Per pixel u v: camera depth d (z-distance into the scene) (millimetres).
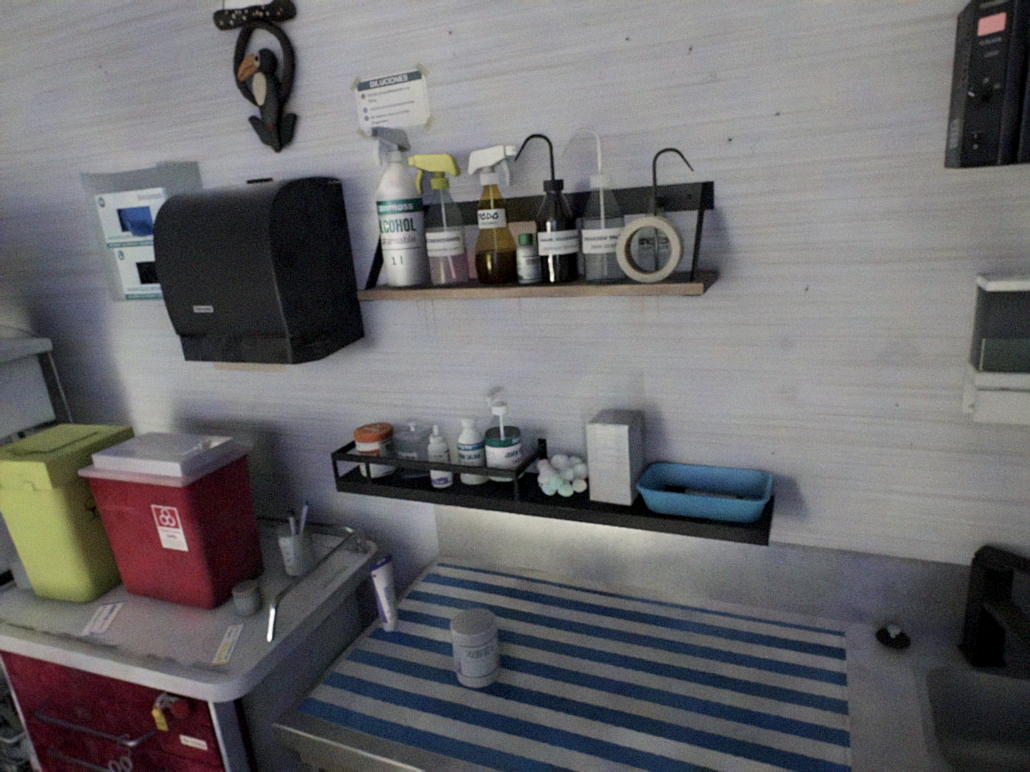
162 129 1517
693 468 1229
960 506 1080
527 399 1342
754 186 1065
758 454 1187
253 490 1747
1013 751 1048
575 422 1314
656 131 1099
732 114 1047
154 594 1370
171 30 1428
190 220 1268
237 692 1115
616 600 1302
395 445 1512
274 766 1320
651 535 1292
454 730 1018
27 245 1825
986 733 1061
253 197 1222
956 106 880
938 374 1038
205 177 1507
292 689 1364
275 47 1339
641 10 1056
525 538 1413
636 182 1135
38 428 1641
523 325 1298
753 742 951
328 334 1319
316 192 1294
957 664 1063
